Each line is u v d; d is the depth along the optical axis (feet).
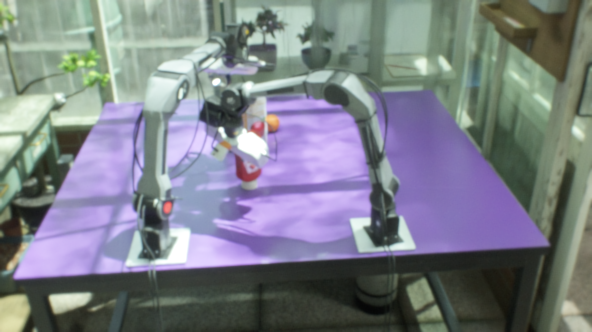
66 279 4.607
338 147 6.440
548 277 7.507
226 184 5.771
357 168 6.019
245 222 5.186
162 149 4.511
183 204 5.460
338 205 5.409
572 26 6.017
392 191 4.678
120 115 7.283
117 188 5.731
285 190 5.656
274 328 8.087
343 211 5.320
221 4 7.465
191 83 4.655
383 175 4.607
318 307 8.437
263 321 8.207
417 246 4.846
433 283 7.763
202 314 8.341
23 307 7.360
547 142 6.751
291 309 8.409
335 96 4.401
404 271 4.882
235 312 8.369
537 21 6.762
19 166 7.074
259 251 4.814
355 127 6.886
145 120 4.476
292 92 4.587
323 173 5.937
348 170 5.985
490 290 8.704
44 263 4.713
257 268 4.705
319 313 8.329
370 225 4.905
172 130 6.880
